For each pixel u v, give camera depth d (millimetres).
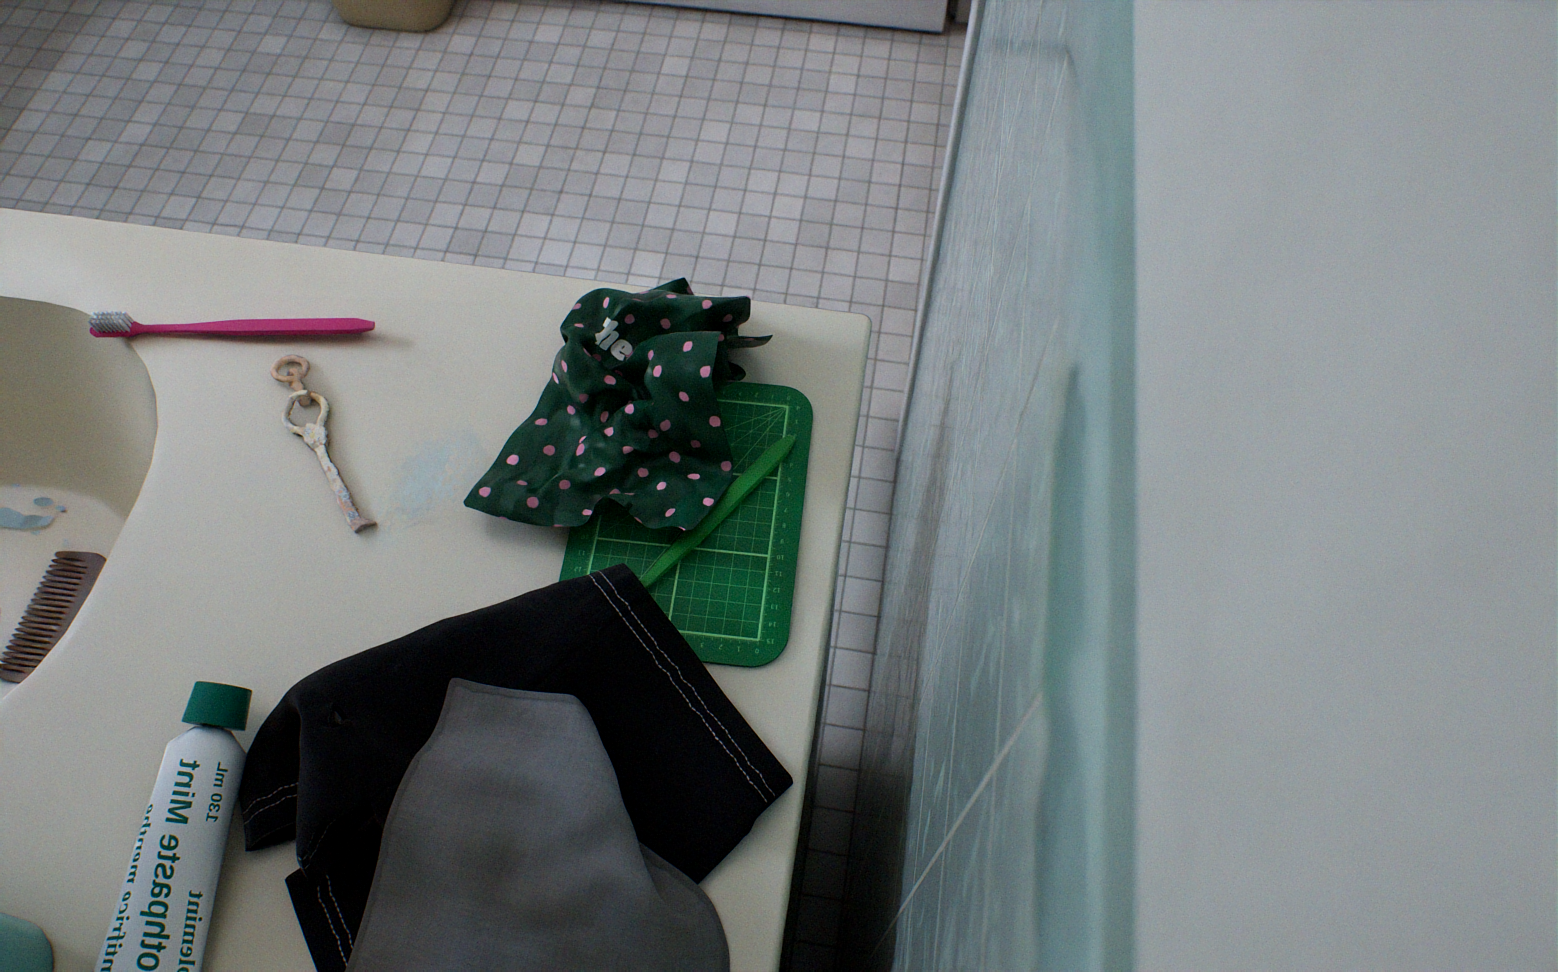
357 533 635
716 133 1934
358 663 571
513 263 1793
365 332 707
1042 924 200
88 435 804
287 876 539
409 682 570
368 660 573
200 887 519
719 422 622
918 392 1260
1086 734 188
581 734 552
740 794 548
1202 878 141
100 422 791
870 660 1451
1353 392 116
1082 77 294
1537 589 80
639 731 568
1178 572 170
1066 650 213
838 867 1323
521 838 531
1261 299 149
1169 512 180
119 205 1870
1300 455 128
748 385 679
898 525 1317
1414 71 112
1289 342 136
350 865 539
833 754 1390
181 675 593
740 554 622
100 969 513
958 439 593
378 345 701
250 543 632
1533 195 88
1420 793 92
